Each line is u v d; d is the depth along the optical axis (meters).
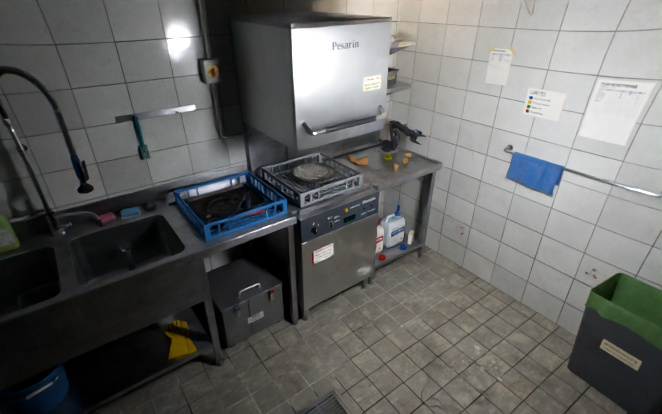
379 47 2.063
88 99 2.007
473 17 2.499
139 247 2.298
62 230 2.142
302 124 1.962
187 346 2.270
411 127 3.193
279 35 1.824
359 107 2.148
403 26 2.970
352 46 1.959
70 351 1.782
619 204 2.142
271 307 2.556
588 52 2.056
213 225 2.008
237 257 2.978
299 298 2.590
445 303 2.834
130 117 2.150
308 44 1.810
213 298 2.406
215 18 2.206
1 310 2.013
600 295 2.170
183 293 2.011
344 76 2.003
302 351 2.473
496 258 2.894
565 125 2.240
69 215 1.993
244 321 2.460
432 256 3.326
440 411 2.124
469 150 2.805
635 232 2.126
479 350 2.472
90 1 1.863
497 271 2.922
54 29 1.830
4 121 1.784
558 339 2.547
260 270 2.635
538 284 2.678
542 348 2.484
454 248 3.201
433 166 2.824
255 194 2.447
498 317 2.714
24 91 1.856
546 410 2.133
